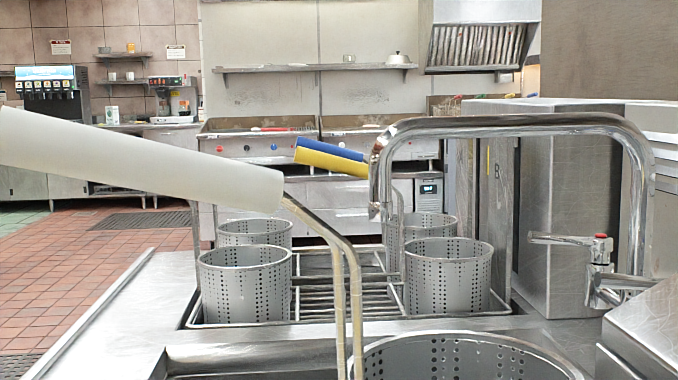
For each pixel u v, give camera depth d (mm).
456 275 883
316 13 5371
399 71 5488
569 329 805
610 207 818
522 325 822
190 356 790
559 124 618
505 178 893
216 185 279
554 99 1063
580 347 749
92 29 7242
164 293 993
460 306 892
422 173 4754
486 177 1089
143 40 7294
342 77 5467
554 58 1365
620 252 805
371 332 812
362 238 5272
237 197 285
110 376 703
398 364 420
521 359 405
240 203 288
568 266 827
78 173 259
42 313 3633
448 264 880
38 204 7380
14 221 6389
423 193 4790
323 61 5436
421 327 824
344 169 898
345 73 5463
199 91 7421
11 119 245
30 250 5149
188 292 995
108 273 4419
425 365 427
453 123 612
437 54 5275
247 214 4733
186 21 7289
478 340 421
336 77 5464
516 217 940
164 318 882
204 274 890
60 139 252
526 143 889
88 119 7150
